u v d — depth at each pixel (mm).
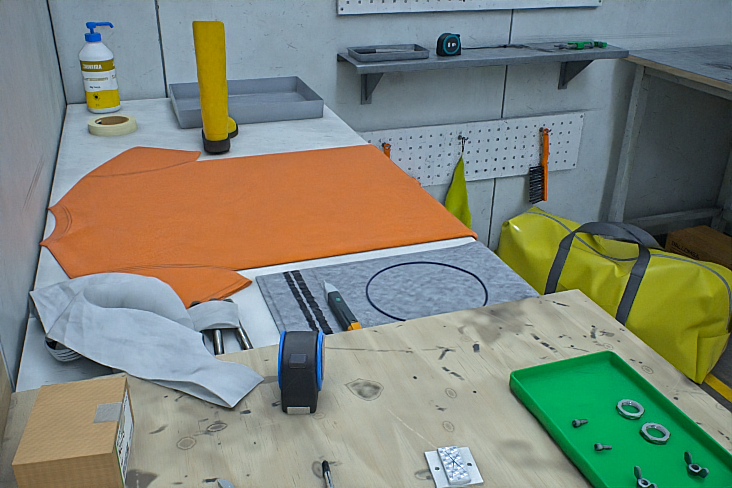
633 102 2485
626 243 2311
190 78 2010
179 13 1924
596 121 2578
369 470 599
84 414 579
